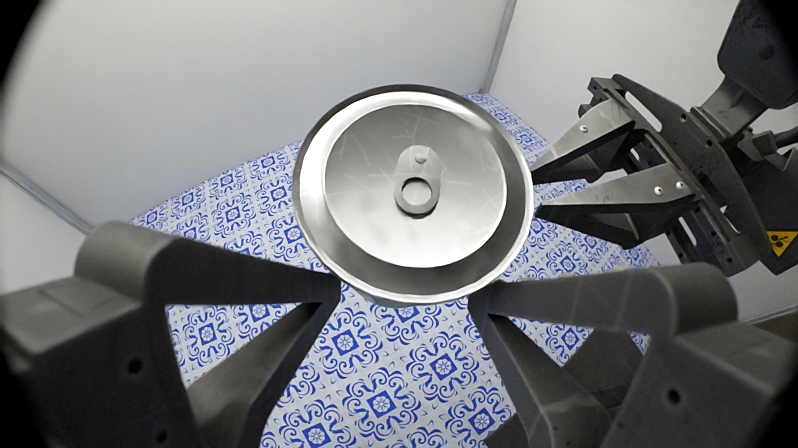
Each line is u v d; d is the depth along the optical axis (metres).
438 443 0.327
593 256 0.549
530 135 0.791
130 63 0.283
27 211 0.243
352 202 0.074
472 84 0.865
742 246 0.066
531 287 0.056
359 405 0.356
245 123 0.541
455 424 0.347
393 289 0.067
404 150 0.081
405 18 0.544
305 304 0.077
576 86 0.605
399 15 0.530
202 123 0.468
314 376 0.375
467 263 0.071
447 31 0.632
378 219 0.073
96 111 0.288
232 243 0.492
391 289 0.067
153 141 0.413
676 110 0.098
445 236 0.073
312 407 0.344
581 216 0.106
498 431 0.313
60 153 0.274
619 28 0.417
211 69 0.397
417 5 0.527
